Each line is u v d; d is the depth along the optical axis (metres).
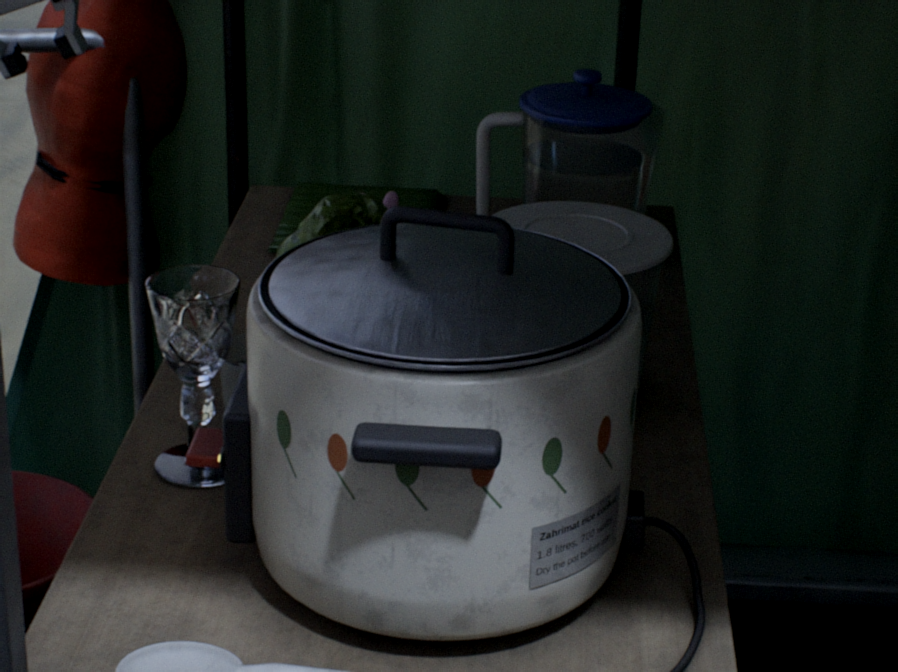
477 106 2.077
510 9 2.017
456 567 1.129
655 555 1.297
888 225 2.157
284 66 2.023
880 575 2.232
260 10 2.029
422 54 2.064
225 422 1.198
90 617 1.204
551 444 1.113
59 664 1.154
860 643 2.188
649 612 1.229
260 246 1.825
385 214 1.179
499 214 1.516
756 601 2.244
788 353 2.227
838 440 2.338
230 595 1.234
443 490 1.105
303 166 2.138
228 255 1.800
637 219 1.514
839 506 2.389
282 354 1.122
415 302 1.135
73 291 2.241
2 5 1.176
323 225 1.525
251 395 1.183
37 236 2.114
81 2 2.003
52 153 2.090
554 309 1.144
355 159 2.117
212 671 1.146
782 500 2.338
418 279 1.161
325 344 1.107
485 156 1.658
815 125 2.059
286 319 1.141
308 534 1.153
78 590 1.234
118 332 2.228
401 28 2.048
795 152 2.072
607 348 1.128
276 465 1.160
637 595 1.248
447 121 2.089
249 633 1.192
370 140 2.096
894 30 2.005
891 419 2.280
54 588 1.235
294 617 1.211
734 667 1.173
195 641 1.182
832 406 2.299
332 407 1.103
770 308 2.198
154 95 2.054
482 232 1.264
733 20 2.013
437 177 2.124
